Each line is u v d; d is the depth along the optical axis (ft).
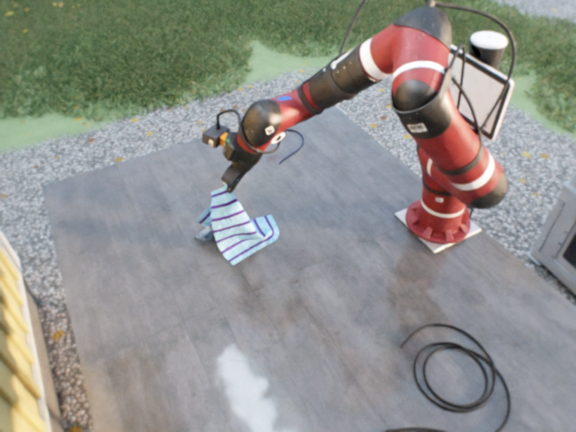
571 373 3.684
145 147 10.560
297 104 3.800
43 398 5.373
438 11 2.832
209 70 13.132
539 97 11.703
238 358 3.828
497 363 3.757
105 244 4.807
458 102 3.631
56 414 5.908
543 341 3.897
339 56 3.435
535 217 8.669
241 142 3.769
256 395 3.594
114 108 11.697
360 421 3.435
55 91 12.459
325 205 5.194
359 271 4.486
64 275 4.511
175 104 11.913
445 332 3.976
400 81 2.740
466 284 4.350
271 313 4.148
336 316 4.113
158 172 5.688
